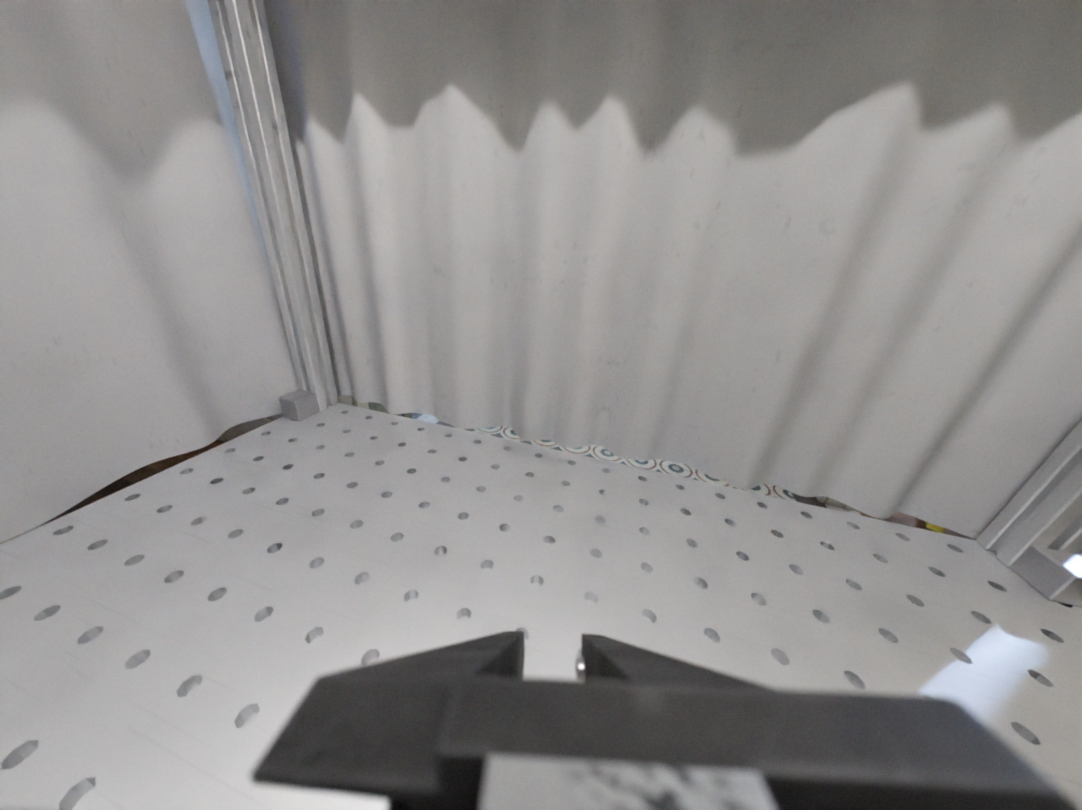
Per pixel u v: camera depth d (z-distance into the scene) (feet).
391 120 1.389
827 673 0.842
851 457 1.414
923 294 1.138
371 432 1.730
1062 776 0.695
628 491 1.442
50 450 1.096
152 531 1.083
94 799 0.577
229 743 0.651
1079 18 0.853
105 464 1.247
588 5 1.090
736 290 1.311
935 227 1.054
